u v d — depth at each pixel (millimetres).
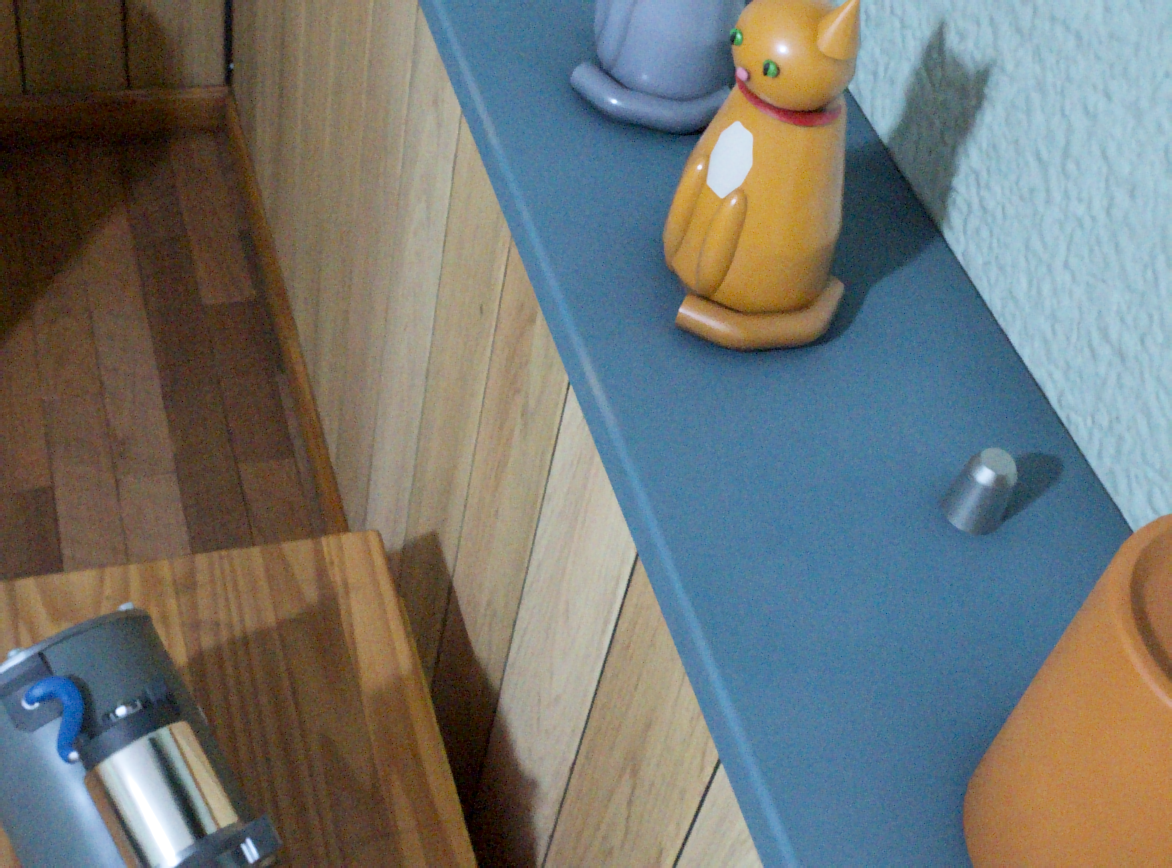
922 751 431
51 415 1979
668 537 466
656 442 490
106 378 2032
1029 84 523
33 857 941
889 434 508
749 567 463
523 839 1255
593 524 1002
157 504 1914
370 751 1174
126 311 2114
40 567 1830
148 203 2258
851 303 547
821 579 464
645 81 587
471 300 1216
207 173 2319
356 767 1164
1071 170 508
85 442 1959
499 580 1233
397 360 1491
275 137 2020
